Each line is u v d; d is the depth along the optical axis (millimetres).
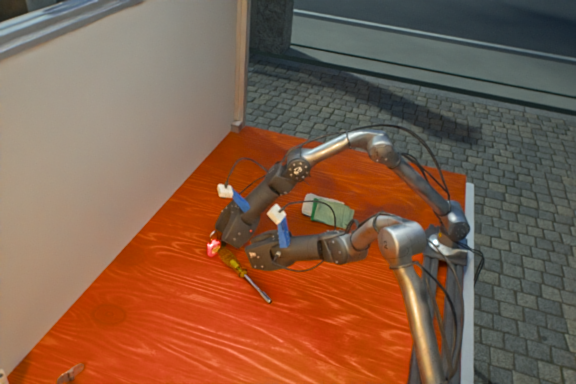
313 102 4536
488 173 3786
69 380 1134
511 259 2974
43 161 1076
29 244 1096
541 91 5259
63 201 1174
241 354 1231
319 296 1412
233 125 2133
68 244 1233
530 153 4104
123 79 1292
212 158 1961
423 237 972
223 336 1270
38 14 947
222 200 1742
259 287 1420
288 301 1386
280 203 1758
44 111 1043
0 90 921
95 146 1244
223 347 1243
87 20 1044
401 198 1851
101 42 1170
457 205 1520
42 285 1173
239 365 1205
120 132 1337
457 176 2015
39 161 1065
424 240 973
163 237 1557
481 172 3790
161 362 1193
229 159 1966
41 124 1044
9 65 927
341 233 1232
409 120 4412
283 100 4527
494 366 2336
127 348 1216
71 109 1124
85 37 1112
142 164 1491
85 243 1302
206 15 1668
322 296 1413
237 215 1432
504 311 2623
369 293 1439
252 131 2171
